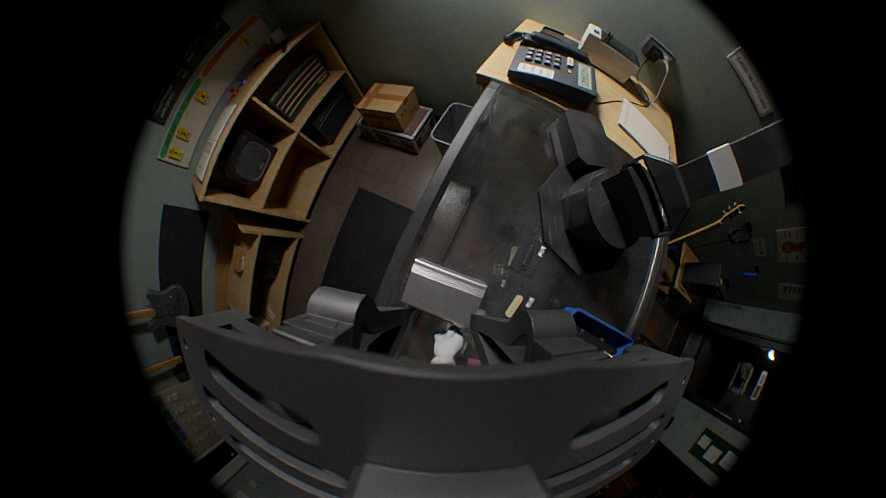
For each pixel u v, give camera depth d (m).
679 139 0.385
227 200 0.475
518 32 0.287
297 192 1.160
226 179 0.558
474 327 0.118
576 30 0.280
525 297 0.540
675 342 1.258
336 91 0.889
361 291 1.231
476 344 0.110
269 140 0.734
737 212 0.260
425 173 1.253
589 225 0.230
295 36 0.300
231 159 0.439
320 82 0.718
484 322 0.103
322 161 1.166
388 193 1.248
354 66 0.760
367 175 1.248
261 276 0.958
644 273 1.264
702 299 1.266
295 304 1.223
